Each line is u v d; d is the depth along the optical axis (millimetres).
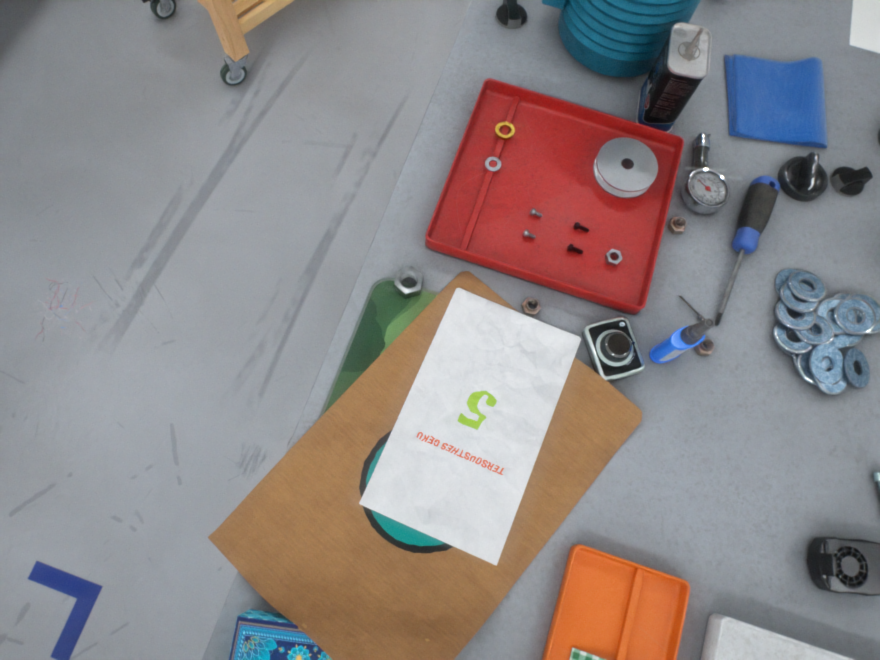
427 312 686
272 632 543
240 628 543
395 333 679
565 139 764
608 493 636
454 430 646
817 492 645
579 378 664
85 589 1289
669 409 666
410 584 593
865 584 597
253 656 537
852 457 658
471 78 790
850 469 654
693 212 743
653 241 722
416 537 612
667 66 680
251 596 592
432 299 693
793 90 795
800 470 651
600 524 626
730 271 720
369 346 673
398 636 546
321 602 569
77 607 1277
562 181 745
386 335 677
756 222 712
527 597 602
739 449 655
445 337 676
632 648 588
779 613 606
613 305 688
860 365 683
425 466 633
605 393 655
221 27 1486
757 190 723
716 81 805
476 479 631
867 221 749
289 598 572
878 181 768
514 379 666
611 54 754
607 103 787
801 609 608
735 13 844
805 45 831
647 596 603
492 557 608
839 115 797
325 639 536
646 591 605
